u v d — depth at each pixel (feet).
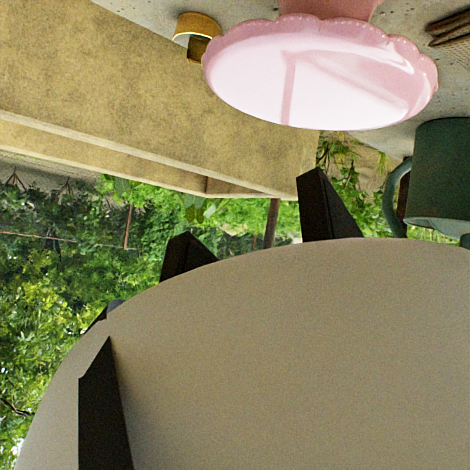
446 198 2.014
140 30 5.967
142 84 6.078
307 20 0.822
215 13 1.454
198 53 1.650
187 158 6.724
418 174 2.163
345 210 0.228
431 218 2.047
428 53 1.484
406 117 1.173
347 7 1.024
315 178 0.206
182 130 6.612
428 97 1.025
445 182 2.023
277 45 0.881
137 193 19.948
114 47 5.735
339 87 1.046
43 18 5.073
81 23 5.395
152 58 6.142
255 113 1.356
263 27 0.862
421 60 0.888
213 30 1.498
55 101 5.286
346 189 11.459
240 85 1.137
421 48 1.458
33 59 5.052
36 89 5.115
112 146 6.032
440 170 2.045
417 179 2.166
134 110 6.036
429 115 2.073
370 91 1.038
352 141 11.138
